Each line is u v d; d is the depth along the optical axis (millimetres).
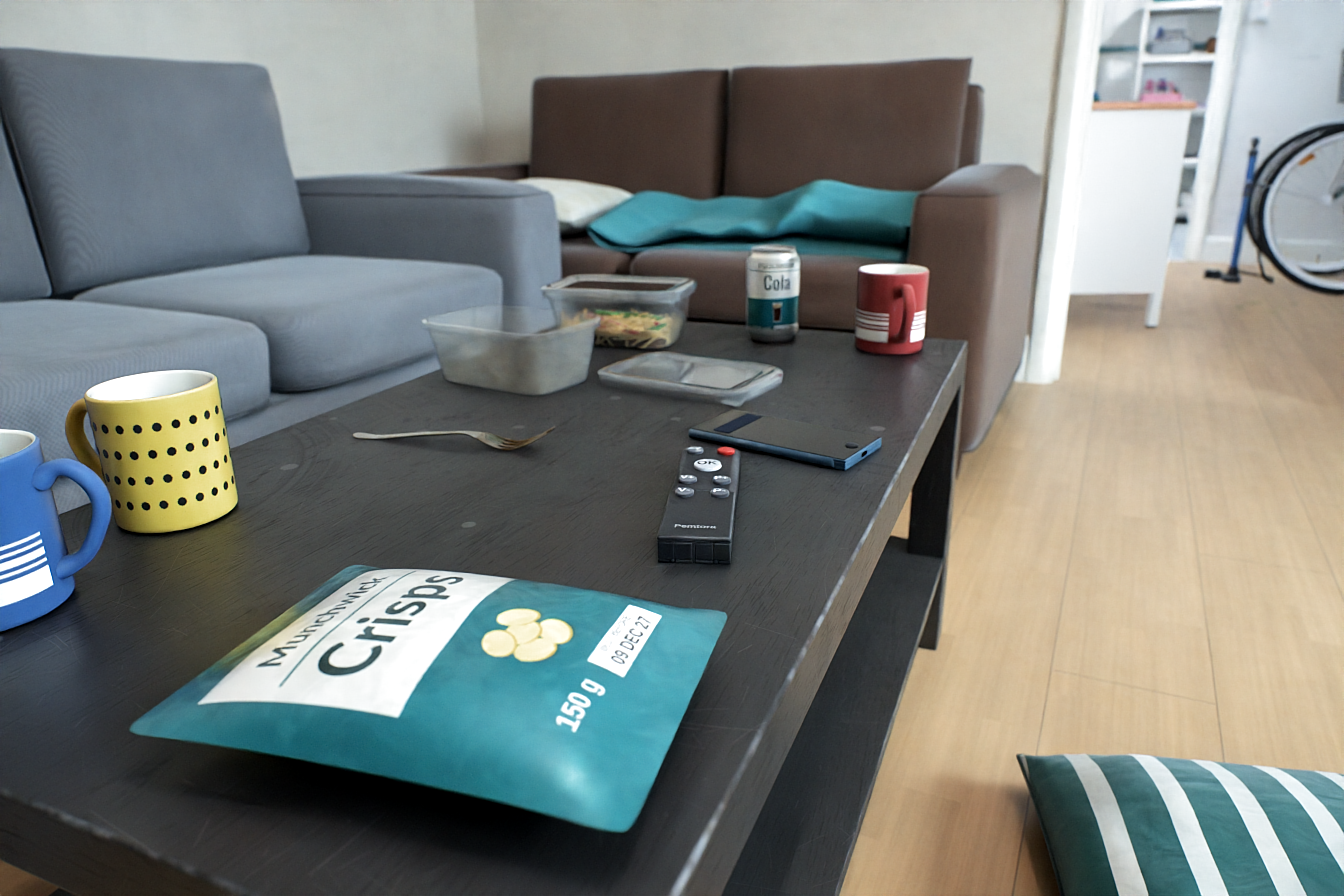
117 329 1233
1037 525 1609
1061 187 2334
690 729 402
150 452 589
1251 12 4280
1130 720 1074
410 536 602
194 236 1733
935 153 2118
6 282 1456
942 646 1238
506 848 336
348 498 667
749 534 596
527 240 1830
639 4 2693
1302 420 2152
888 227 1802
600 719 354
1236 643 1229
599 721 353
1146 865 723
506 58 2942
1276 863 701
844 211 1969
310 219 2031
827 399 892
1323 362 2675
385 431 819
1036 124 2329
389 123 2676
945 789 969
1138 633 1259
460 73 2924
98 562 571
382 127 2653
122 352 1139
